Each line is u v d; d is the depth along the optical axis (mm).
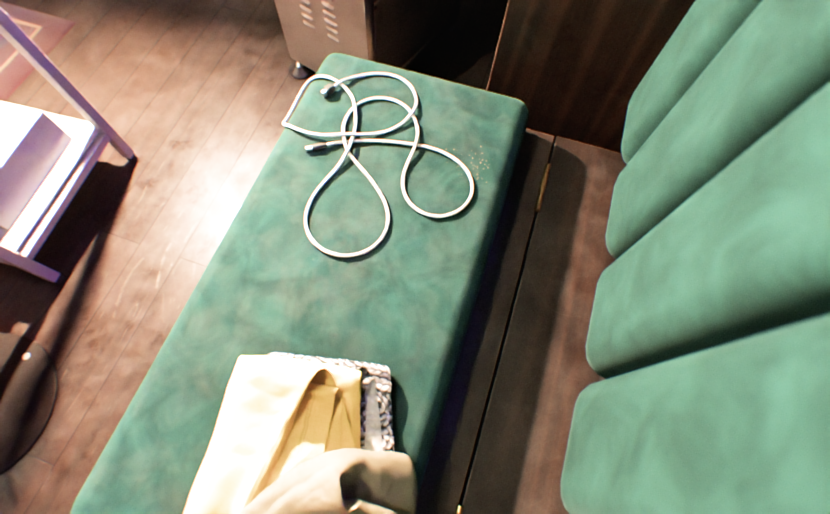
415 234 639
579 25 664
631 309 416
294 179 676
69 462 935
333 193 666
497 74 798
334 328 584
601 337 469
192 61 1398
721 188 326
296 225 645
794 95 299
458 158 692
